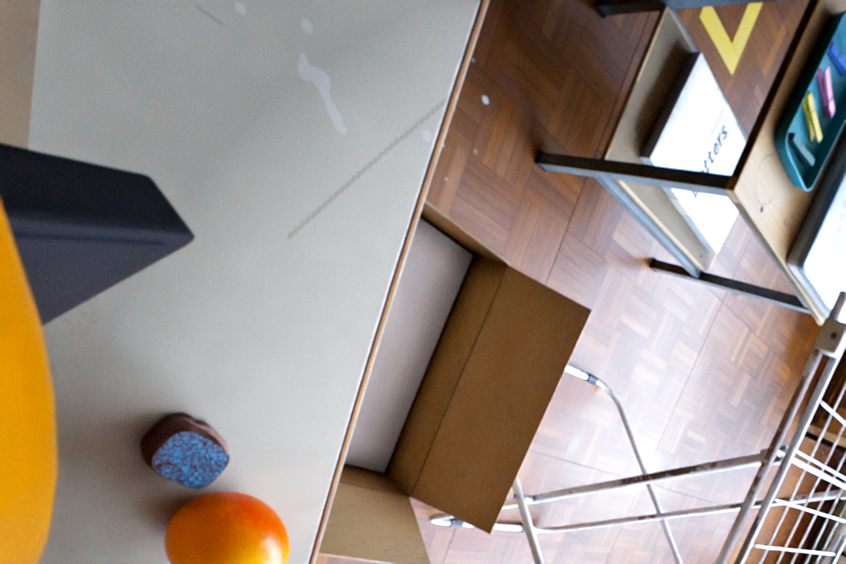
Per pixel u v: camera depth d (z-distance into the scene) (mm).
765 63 1298
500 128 938
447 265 830
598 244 1209
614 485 880
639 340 1452
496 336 831
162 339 222
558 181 1066
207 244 218
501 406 858
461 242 820
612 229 1216
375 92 234
